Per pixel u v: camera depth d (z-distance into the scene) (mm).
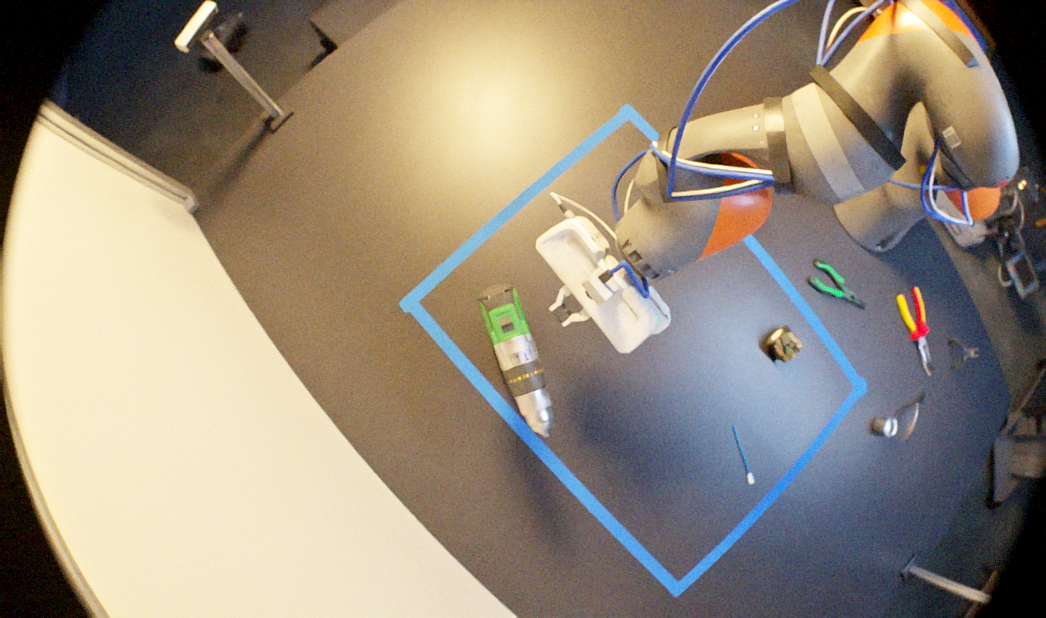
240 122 1882
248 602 366
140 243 644
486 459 916
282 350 933
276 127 971
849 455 917
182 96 1903
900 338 942
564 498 910
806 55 1933
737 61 1002
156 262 667
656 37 1005
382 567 653
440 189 965
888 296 951
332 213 960
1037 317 1822
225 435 558
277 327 937
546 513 907
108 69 1947
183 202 937
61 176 446
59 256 385
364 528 705
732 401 928
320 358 932
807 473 914
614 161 973
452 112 982
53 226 389
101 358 396
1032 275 1403
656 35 1005
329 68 994
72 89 1949
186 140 1877
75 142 518
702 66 998
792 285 951
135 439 380
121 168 688
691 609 886
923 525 896
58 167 441
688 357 936
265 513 514
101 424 337
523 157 972
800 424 924
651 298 696
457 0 1012
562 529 904
